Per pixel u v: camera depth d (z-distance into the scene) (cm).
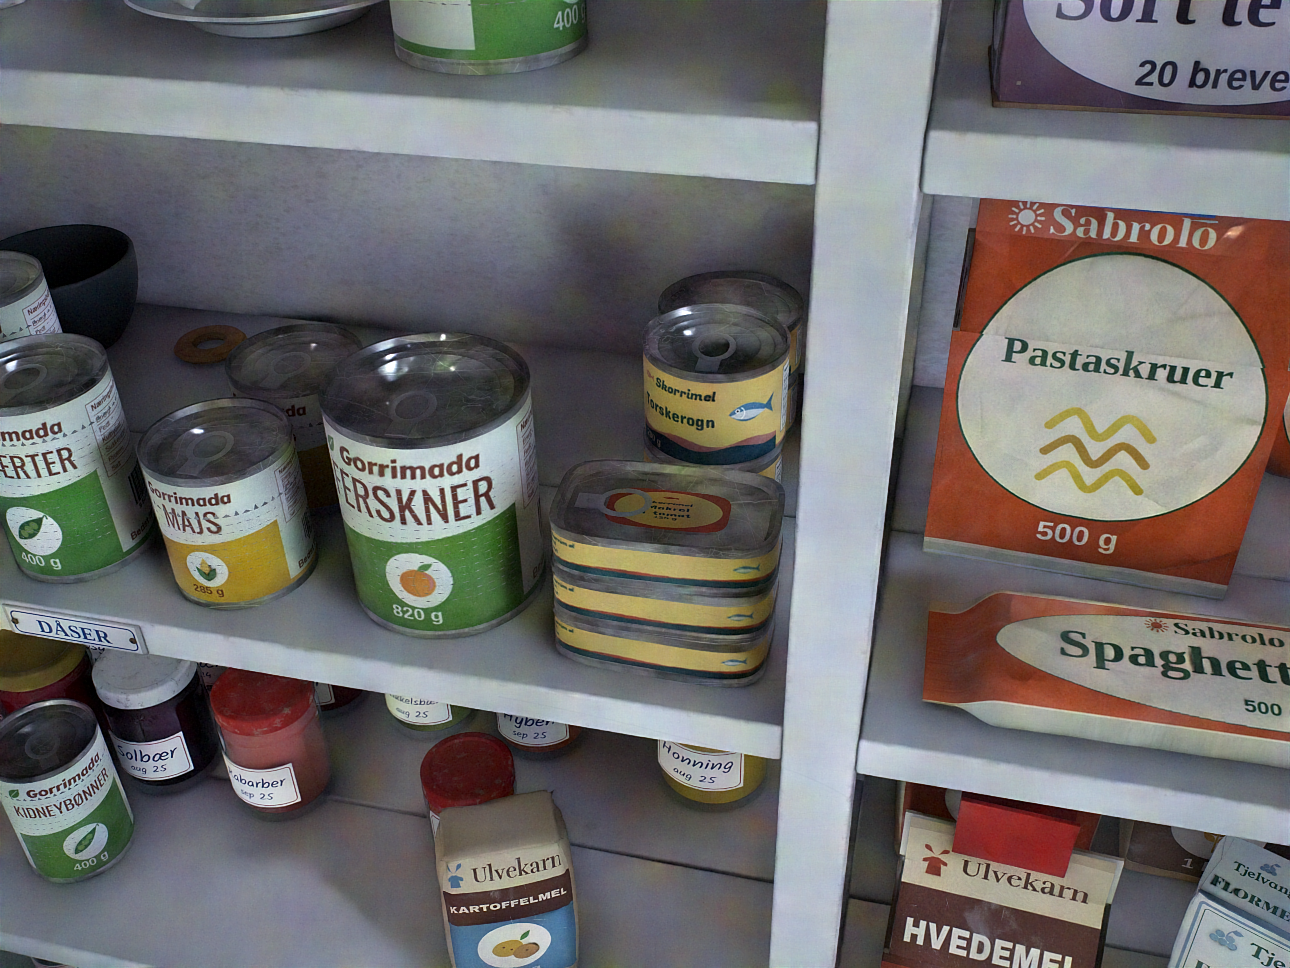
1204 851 85.8
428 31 45.7
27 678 92.3
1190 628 58.2
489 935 78.9
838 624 53.4
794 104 42.9
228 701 89.9
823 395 47.3
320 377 68.6
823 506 50.1
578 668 61.1
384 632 63.5
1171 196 40.1
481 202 82.3
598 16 51.9
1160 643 57.3
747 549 55.4
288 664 63.4
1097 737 55.6
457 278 86.1
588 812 94.5
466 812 77.5
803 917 65.1
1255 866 69.8
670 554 56.0
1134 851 88.2
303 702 90.0
